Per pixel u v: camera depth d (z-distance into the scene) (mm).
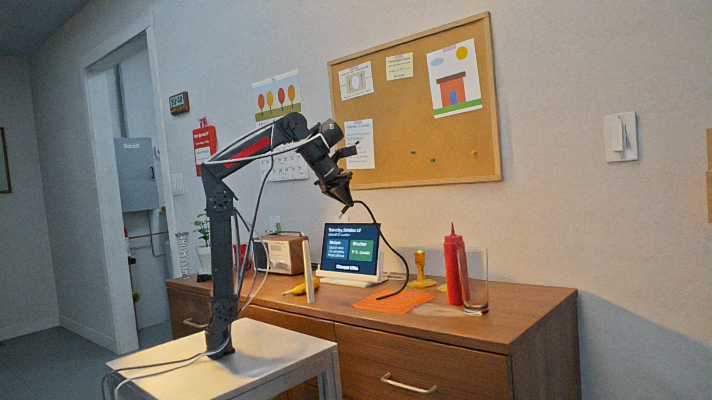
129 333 3468
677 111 1037
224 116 2212
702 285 1039
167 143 2609
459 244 1161
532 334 985
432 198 1493
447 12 1389
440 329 1010
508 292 1241
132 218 4001
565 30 1176
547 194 1250
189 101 2408
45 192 4252
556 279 1257
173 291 1799
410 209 1554
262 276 1748
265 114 1998
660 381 1114
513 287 1284
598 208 1169
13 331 4078
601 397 1209
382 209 1633
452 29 1370
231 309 1083
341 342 1205
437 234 1494
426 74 1445
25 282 4171
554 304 1104
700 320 1048
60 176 3916
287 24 1857
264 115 2003
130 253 3980
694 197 1032
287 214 1978
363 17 1600
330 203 1800
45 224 4304
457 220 1441
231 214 1089
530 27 1233
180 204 2582
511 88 1285
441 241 1487
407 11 1481
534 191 1273
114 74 3922
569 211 1217
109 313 3484
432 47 1421
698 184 1025
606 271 1171
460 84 1371
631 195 1116
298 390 1345
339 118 1706
